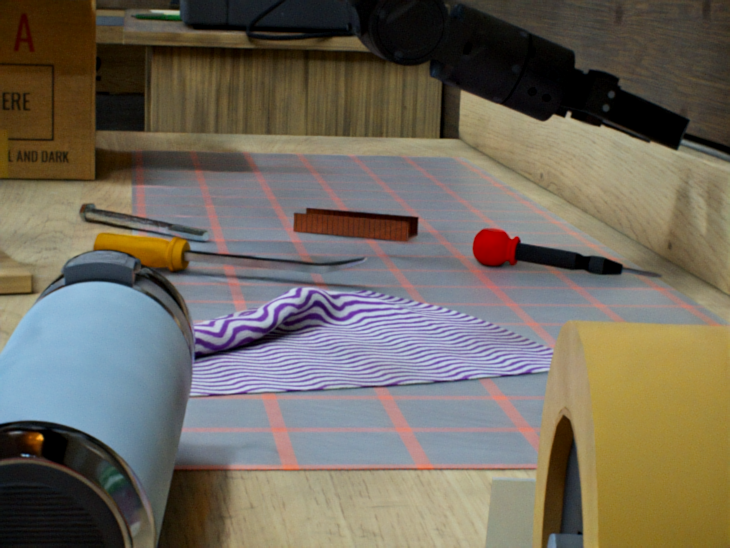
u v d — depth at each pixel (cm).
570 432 37.1
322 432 83.9
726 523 30.2
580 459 32.8
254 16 244.7
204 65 240.7
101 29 610.4
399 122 246.1
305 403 89.2
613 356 32.7
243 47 239.0
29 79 168.5
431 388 93.3
